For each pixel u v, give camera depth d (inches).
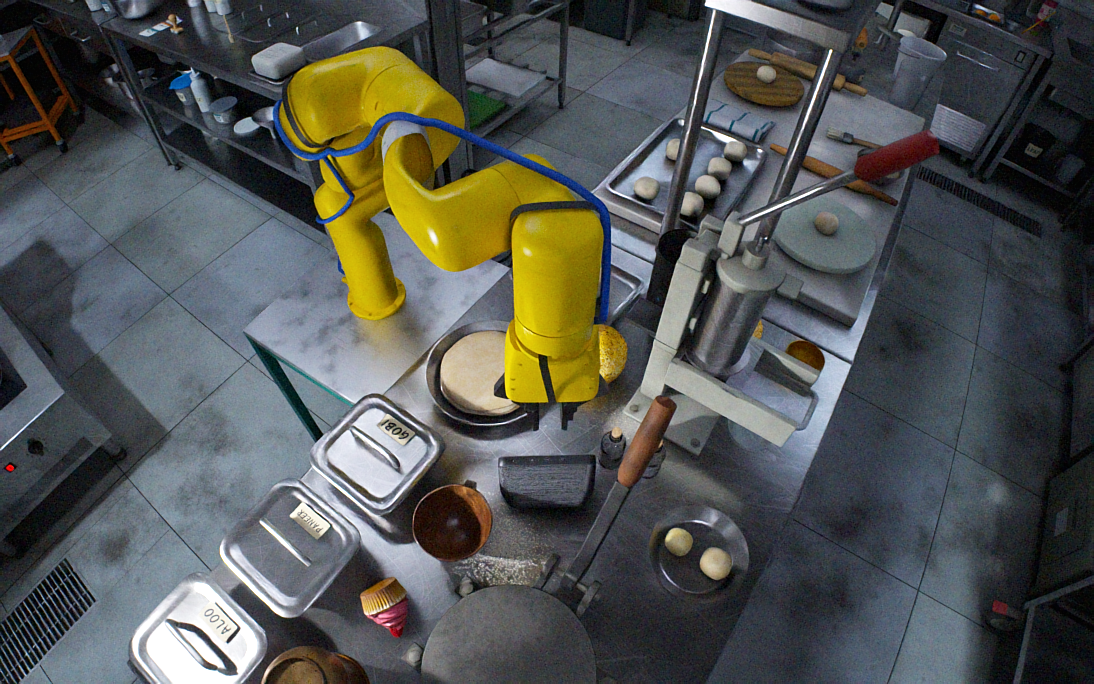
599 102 125.63
